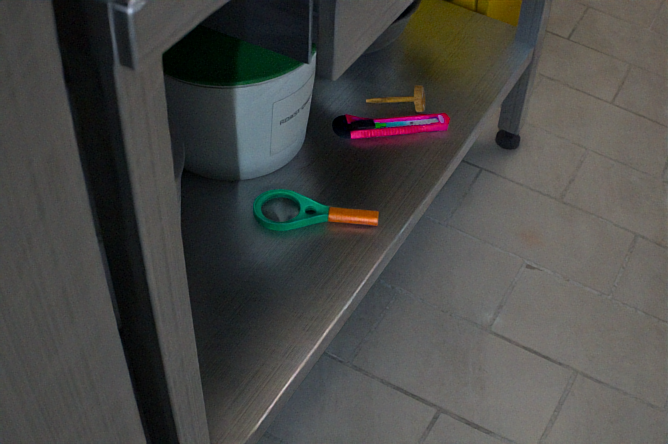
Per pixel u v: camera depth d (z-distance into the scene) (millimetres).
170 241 580
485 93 1283
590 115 1606
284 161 1159
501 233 1400
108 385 537
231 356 966
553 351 1250
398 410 1180
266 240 1080
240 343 978
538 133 1565
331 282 1040
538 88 1652
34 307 435
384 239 1087
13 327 425
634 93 1658
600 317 1292
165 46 437
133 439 599
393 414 1176
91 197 880
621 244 1392
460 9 1430
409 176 1162
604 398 1196
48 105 384
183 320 644
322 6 621
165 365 649
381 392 1199
